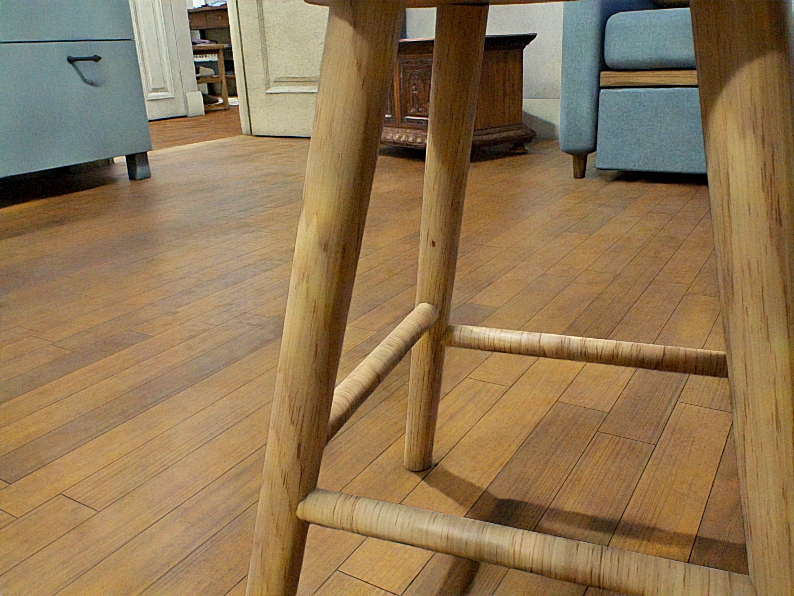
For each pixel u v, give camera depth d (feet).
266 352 3.224
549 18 9.112
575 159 6.754
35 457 2.460
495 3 1.577
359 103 1.088
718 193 0.935
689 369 1.756
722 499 2.059
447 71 1.579
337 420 1.379
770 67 0.872
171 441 2.518
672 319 3.365
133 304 3.941
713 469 2.202
